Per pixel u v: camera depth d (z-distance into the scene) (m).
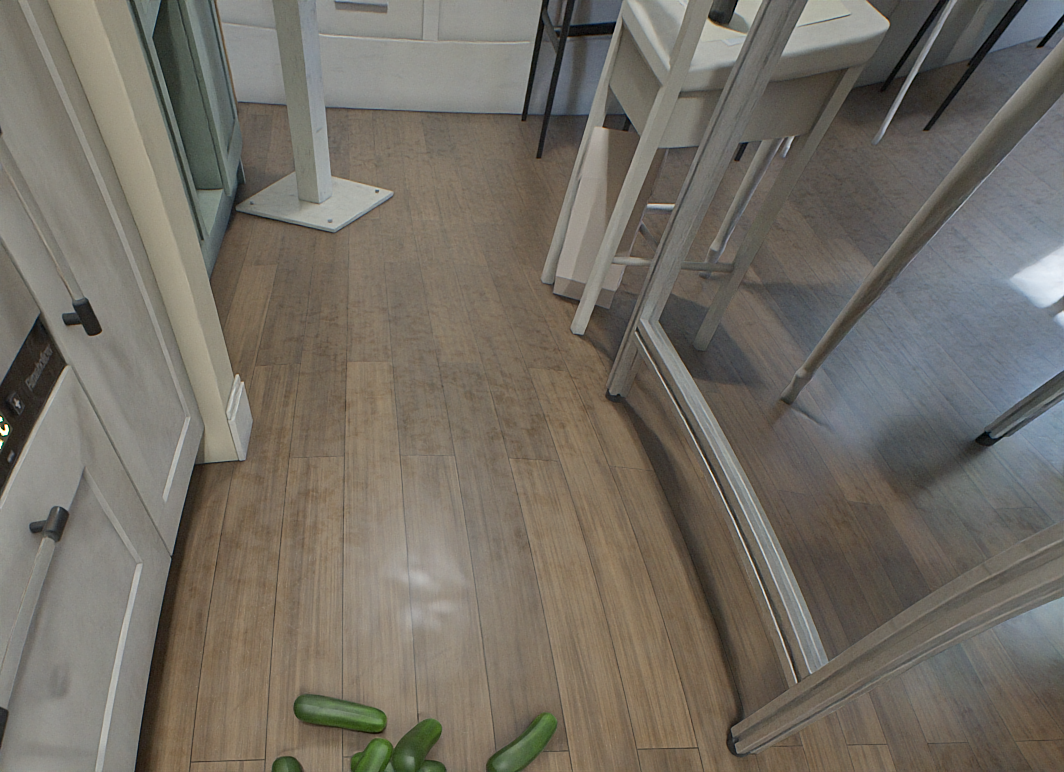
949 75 1.976
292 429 1.043
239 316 1.238
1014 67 1.954
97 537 0.560
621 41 0.961
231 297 1.282
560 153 1.802
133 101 0.501
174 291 0.658
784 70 0.837
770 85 0.853
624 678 0.843
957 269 1.484
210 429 0.921
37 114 0.421
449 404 1.087
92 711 0.565
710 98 0.850
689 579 0.927
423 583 0.898
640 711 0.823
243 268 1.356
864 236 1.577
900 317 1.390
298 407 1.073
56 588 0.483
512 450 1.034
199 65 1.173
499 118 1.920
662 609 0.898
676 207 0.759
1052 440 1.167
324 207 1.516
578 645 0.863
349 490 0.975
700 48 0.840
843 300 1.425
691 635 0.880
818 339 1.334
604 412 1.107
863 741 0.820
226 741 0.789
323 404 1.078
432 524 0.947
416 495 0.974
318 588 0.889
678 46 0.806
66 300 0.439
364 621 0.867
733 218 1.306
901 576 0.976
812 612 0.919
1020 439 1.170
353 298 1.279
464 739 0.798
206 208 1.302
